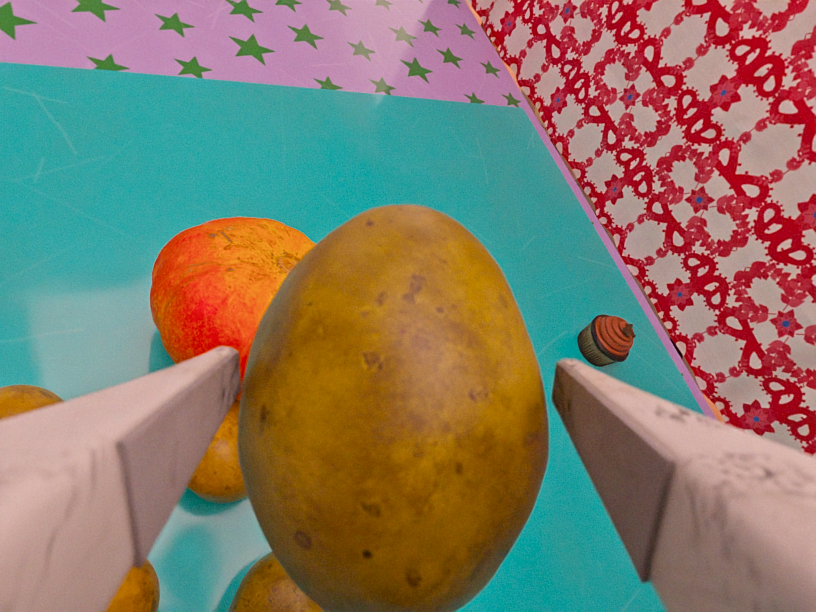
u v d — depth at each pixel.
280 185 0.567
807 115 0.568
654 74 0.712
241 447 0.104
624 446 0.076
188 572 0.360
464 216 0.677
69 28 0.547
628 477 0.075
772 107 0.597
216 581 0.364
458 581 0.094
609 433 0.082
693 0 0.656
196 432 0.087
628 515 0.074
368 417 0.085
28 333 0.389
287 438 0.091
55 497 0.052
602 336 0.617
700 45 0.652
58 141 0.477
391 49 0.797
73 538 0.055
